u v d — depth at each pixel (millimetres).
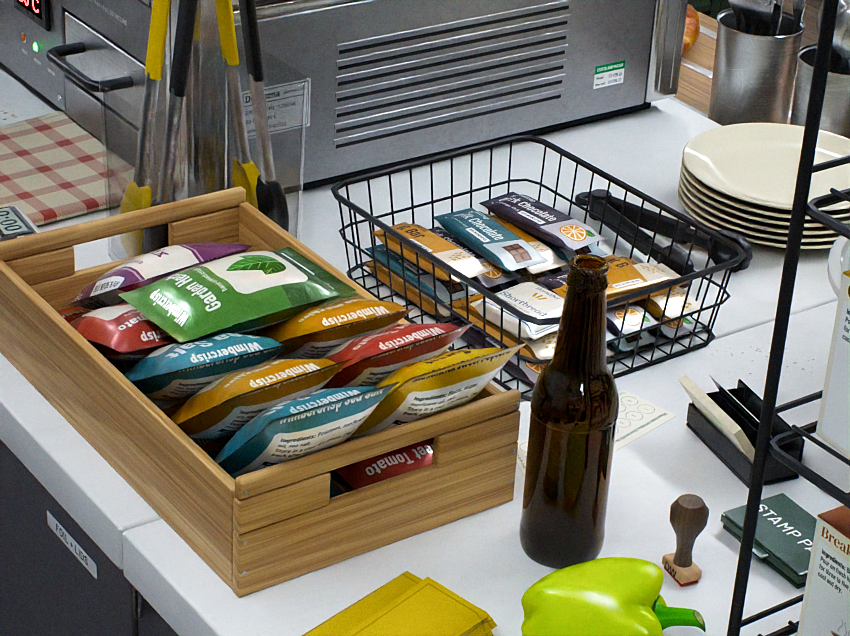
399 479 1404
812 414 1614
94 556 1506
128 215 1656
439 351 1443
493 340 1609
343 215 1894
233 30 1734
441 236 1792
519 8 1976
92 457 1503
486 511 1467
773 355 1185
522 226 1797
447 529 1444
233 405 1352
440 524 1444
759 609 1378
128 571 1430
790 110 2287
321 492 1361
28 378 1592
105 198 1873
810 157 1123
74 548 1536
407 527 1425
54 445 1515
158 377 1416
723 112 2199
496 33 1971
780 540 1428
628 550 1433
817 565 1240
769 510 1461
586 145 2070
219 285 1474
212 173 1840
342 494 1383
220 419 1376
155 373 1420
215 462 1354
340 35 1863
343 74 1884
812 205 1138
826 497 1507
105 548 1456
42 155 1953
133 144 1914
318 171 1916
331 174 1927
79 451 1510
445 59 1947
